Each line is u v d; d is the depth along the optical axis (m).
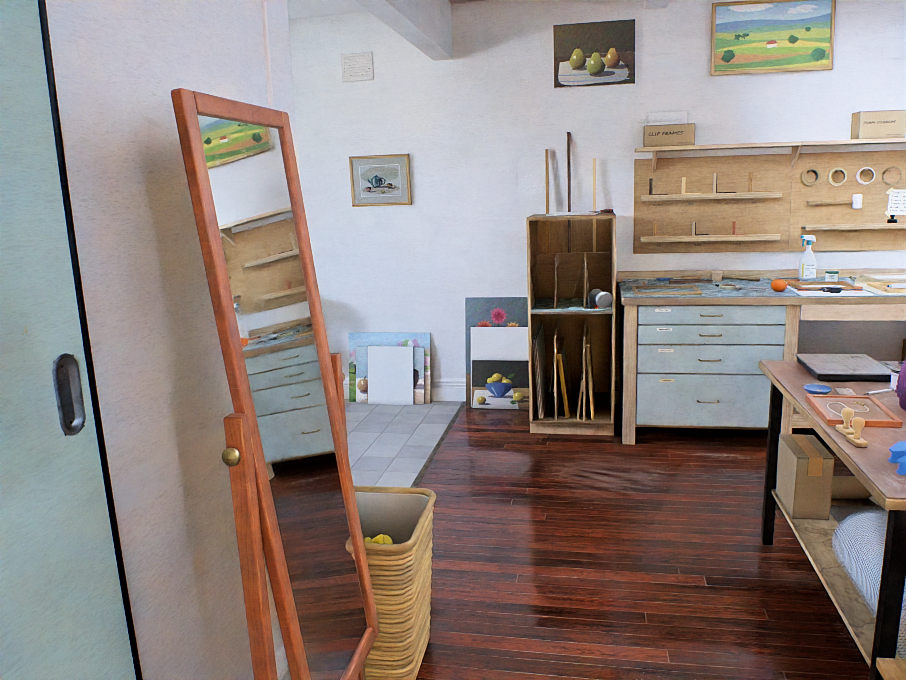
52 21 1.177
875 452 1.806
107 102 1.320
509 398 4.784
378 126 4.741
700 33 4.242
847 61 4.117
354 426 4.555
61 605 1.175
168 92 1.513
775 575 2.635
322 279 5.047
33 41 1.108
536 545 2.944
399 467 3.845
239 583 1.830
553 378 4.542
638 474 3.625
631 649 2.250
